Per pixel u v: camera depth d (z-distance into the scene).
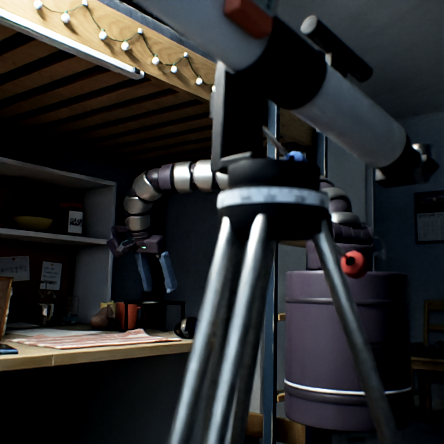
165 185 1.619
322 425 1.174
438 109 4.488
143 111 1.887
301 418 1.212
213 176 1.572
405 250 4.572
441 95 4.175
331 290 0.621
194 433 1.823
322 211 0.624
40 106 1.860
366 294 1.191
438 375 4.290
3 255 2.077
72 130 2.134
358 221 1.361
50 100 1.798
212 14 0.578
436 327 4.268
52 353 1.204
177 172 1.601
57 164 2.374
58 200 2.284
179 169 1.603
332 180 3.088
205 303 0.588
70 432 2.208
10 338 1.525
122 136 2.216
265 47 0.627
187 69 1.609
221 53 0.622
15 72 1.614
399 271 4.581
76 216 2.152
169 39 1.557
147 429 1.954
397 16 3.010
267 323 1.802
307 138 2.145
